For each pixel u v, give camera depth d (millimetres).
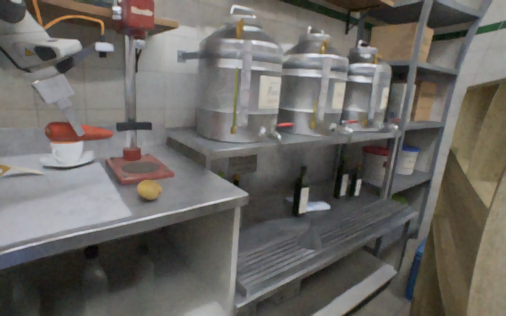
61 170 786
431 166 2165
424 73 2050
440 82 2104
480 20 1906
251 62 921
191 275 1006
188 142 1006
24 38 470
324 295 1457
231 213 770
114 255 1081
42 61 479
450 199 931
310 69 1172
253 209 1470
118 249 1121
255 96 960
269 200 1598
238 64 922
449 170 1094
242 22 851
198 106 1048
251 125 982
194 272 1020
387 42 1731
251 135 992
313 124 1190
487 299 578
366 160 1951
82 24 911
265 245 1107
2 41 461
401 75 2289
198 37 1194
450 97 2022
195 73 1224
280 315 1310
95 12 744
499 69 1877
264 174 1606
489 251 558
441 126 2039
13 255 446
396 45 1691
